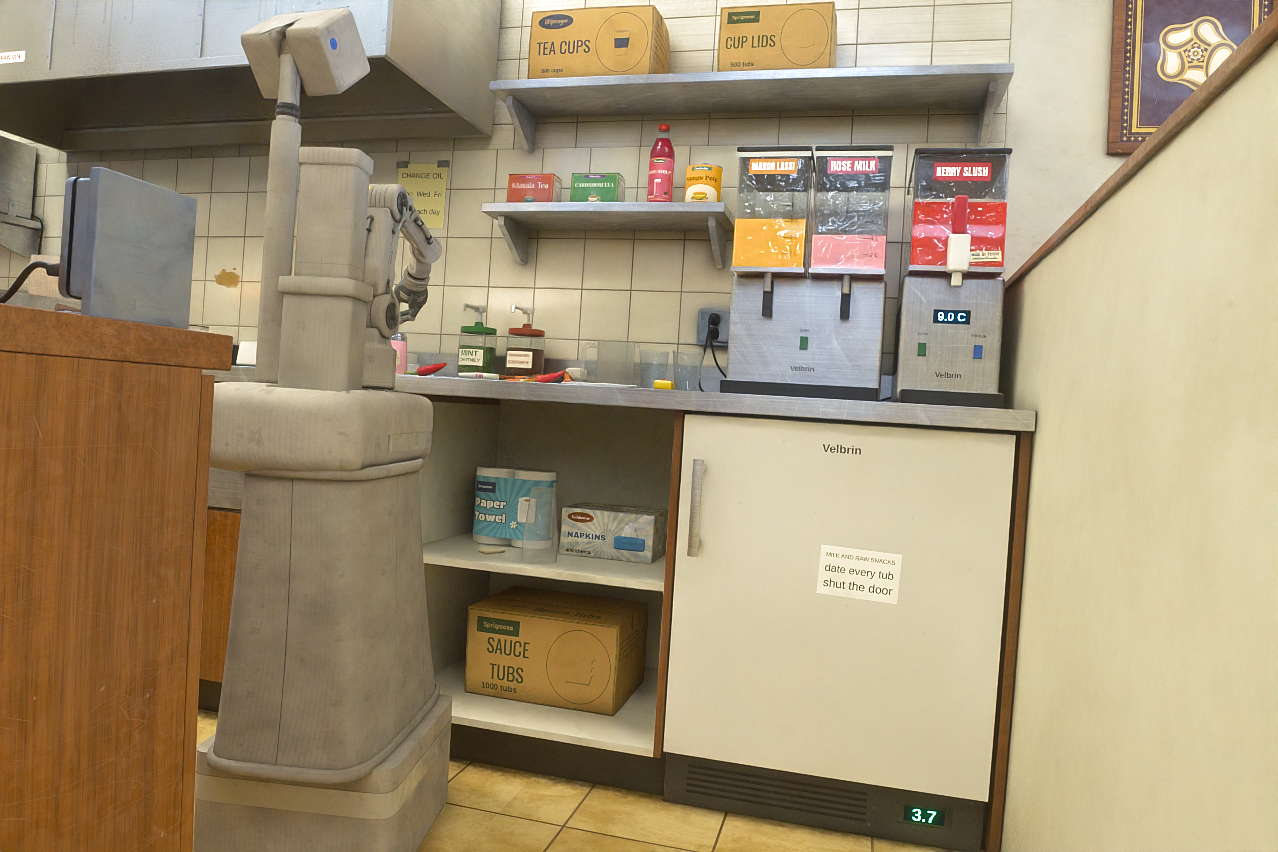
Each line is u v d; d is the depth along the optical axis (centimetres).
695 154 244.7
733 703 179.2
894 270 230.6
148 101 291.6
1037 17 222.5
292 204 156.3
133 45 220.9
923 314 192.3
